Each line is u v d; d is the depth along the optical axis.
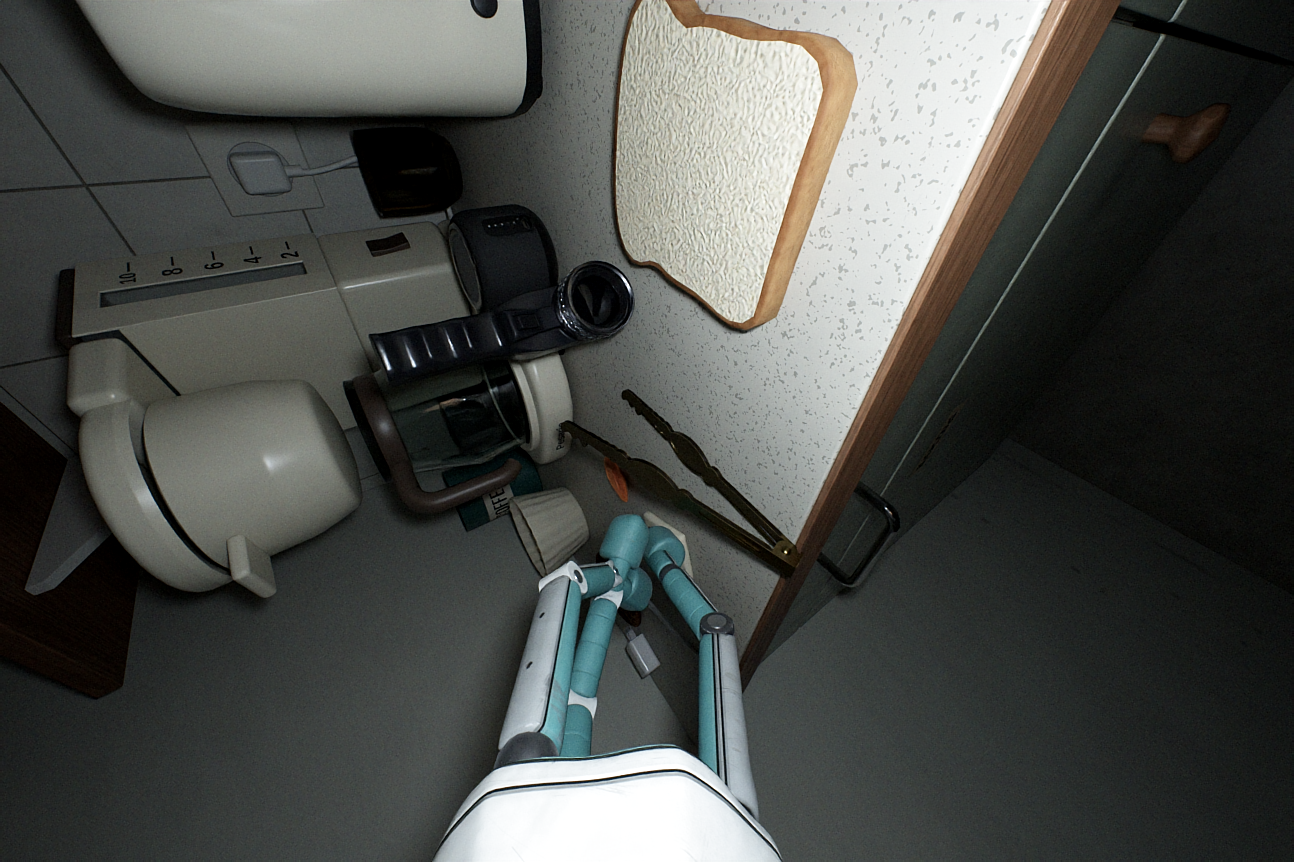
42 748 0.465
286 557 0.644
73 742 0.471
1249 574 0.719
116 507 0.263
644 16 0.173
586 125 0.253
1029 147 0.122
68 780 0.448
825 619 0.621
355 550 0.658
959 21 0.109
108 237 0.422
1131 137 0.261
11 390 0.440
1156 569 0.716
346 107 0.234
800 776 0.485
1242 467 0.692
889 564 0.694
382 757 0.476
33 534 0.417
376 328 0.424
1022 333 0.390
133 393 0.300
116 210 0.416
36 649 0.380
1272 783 0.505
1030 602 0.659
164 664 0.531
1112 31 0.170
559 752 0.111
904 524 0.656
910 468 0.431
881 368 0.157
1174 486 0.762
